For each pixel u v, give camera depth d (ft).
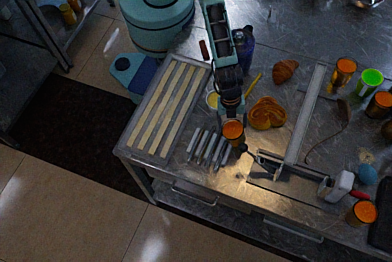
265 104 4.592
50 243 6.895
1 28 8.520
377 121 4.541
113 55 8.783
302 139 4.068
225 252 6.621
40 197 7.312
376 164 4.298
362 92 4.460
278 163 4.237
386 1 5.384
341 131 4.513
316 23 5.287
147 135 4.633
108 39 9.014
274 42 5.184
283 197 4.196
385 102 4.281
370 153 4.363
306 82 4.857
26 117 8.166
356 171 4.276
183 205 6.389
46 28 7.418
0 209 7.255
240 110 3.824
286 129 4.573
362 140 4.442
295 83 4.861
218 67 3.486
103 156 7.621
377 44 5.055
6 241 6.966
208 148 4.447
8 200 7.328
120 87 8.360
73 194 7.296
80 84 8.469
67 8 8.060
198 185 4.357
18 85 7.763
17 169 7.617
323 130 4.534
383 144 4.402
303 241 5.995
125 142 4.618
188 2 5.147
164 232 6.849
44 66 7.944
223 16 3.521
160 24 5.094
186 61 5.117
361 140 4.443
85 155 7.658
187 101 4.817
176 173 4.409
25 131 8.008
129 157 4.542
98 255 6.741
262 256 6.550
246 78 4.946
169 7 5.126
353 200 4.129
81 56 8.832
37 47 8.195
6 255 6.849
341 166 4.315
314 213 4.093
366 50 5.022
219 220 6.234
